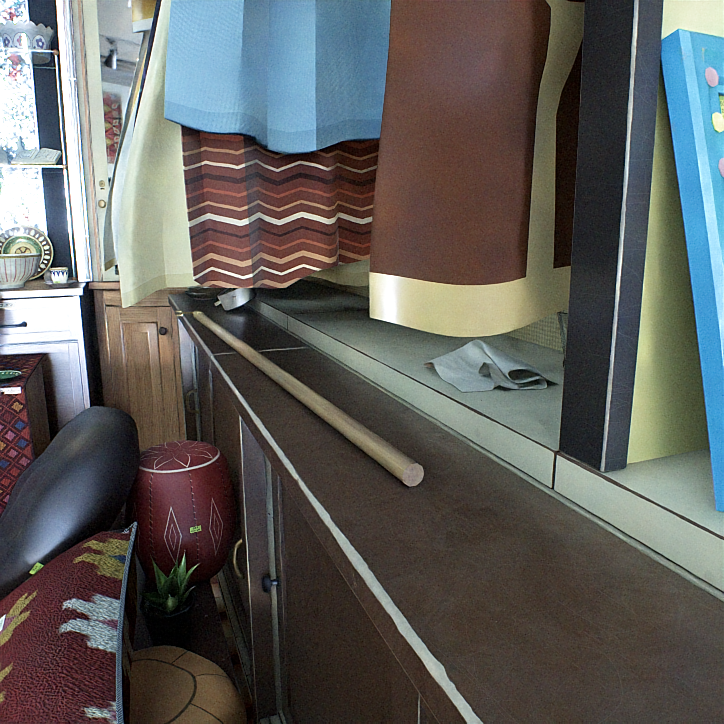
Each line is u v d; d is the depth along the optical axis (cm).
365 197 107.5
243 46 82.3
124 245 115.2
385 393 93.2
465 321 61.2
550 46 58.2
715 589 41.8
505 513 53.7
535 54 57.7
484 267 60.4
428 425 77.9
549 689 32.8
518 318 64.1
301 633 107.3
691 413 55.9
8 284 224.2
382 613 41.5
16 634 79.1
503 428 65.2
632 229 47.9
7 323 218.1
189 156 95.4
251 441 114.0
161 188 121.1
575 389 54.2
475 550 47.5
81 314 228.7
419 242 55.7
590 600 40.8
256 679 124.5
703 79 44.1
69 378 231.2
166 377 256.3
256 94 86.5
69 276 273.7
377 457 63.7
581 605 40.2
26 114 252.9
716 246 43.5
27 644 74.6
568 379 55.0
